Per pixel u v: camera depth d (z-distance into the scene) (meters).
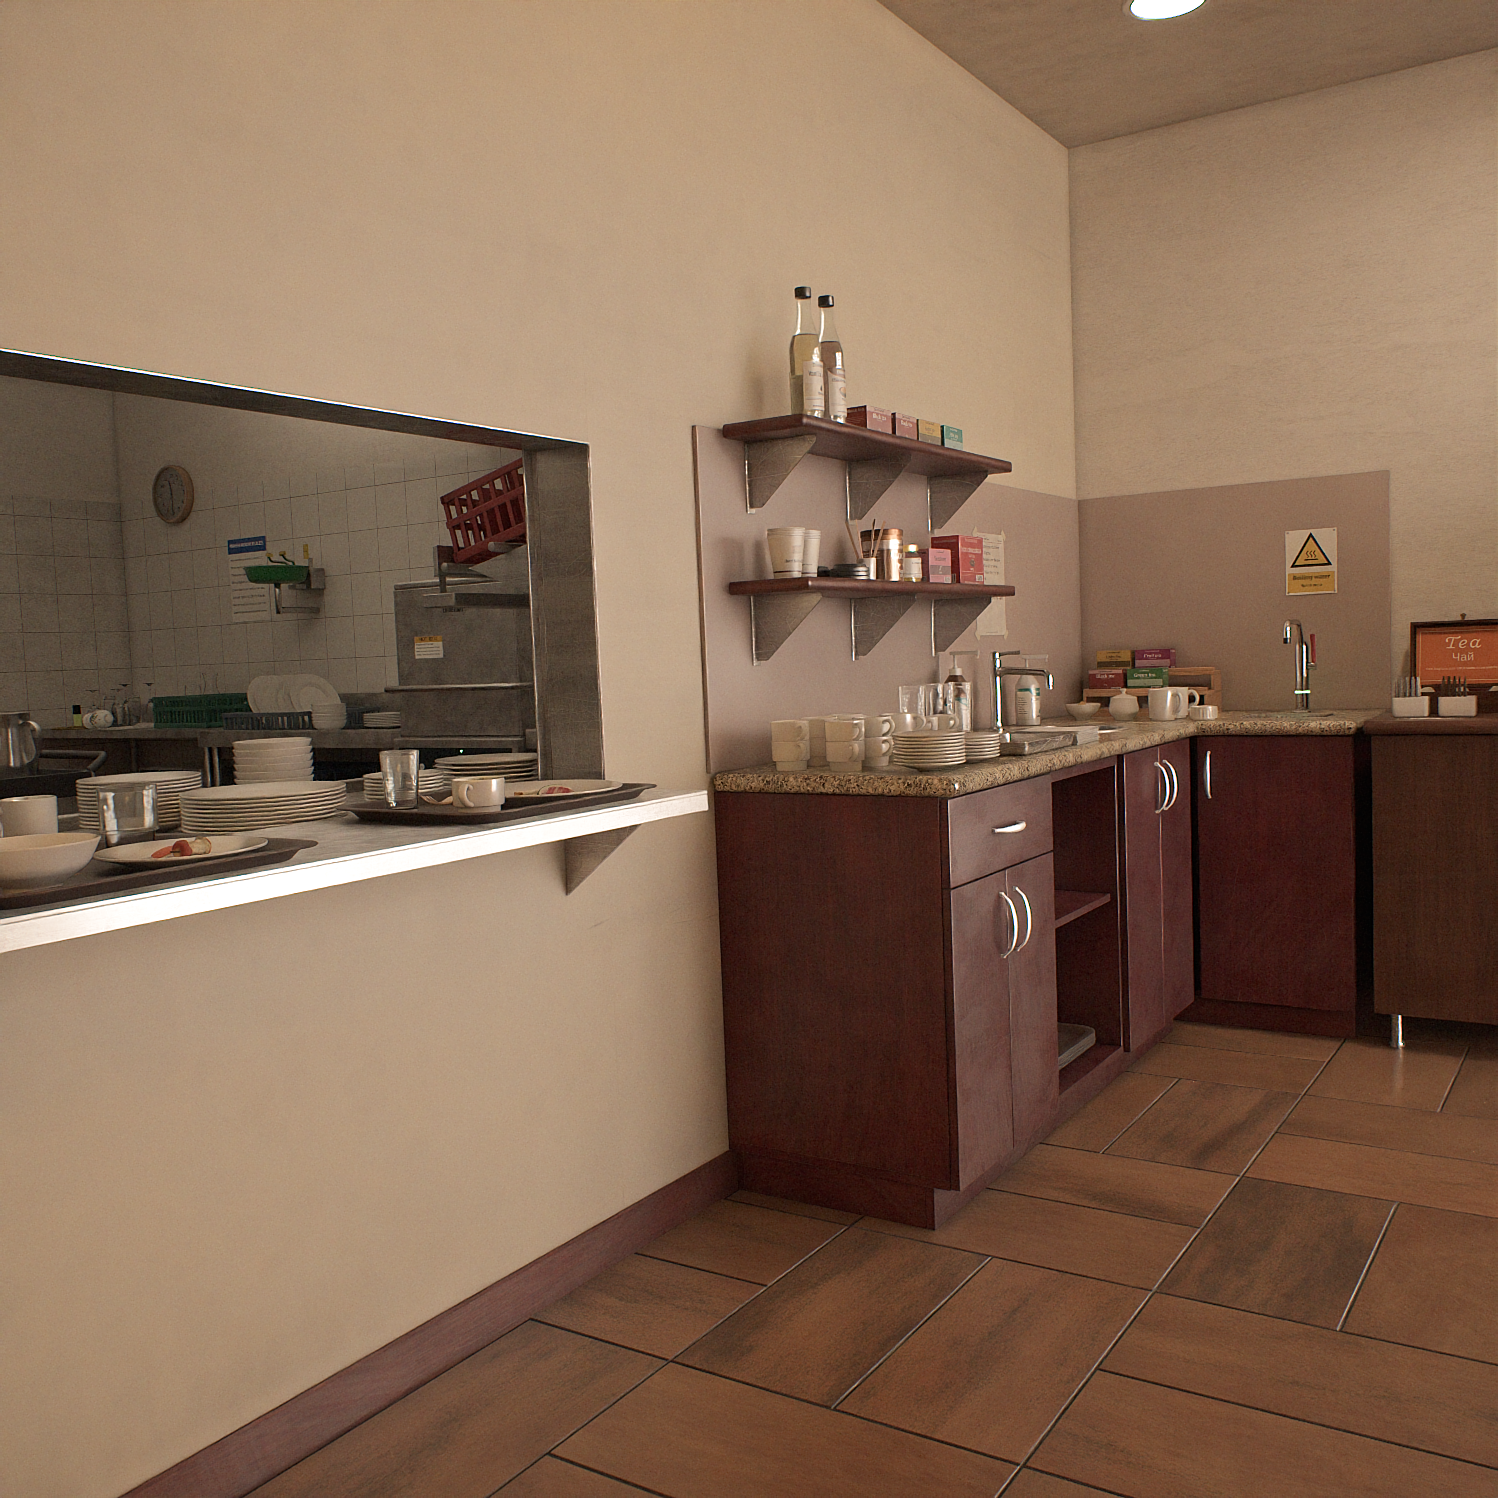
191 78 1.914
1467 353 4.112
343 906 2.141
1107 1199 2.895
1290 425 4.393
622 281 2.705
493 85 2.406
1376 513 4.268
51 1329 1.756
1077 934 3.636
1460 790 3.681
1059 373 4.651
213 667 7.377
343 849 1.906
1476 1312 2.358
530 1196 2.497
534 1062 2.504
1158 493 4.620
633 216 2.733
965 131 4.021
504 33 2.428
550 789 2.397
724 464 2.979
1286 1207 2.819
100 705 7.613
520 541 3.184
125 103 1.833
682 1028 2.881
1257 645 4.488
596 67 2.637
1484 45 3.994
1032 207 4.447
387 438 6.547
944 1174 2.741
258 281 2.007
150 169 1.863
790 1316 2.442
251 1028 2.002
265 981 2.022
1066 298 4.702
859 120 3.494
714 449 2.948
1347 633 4.340
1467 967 3.706
